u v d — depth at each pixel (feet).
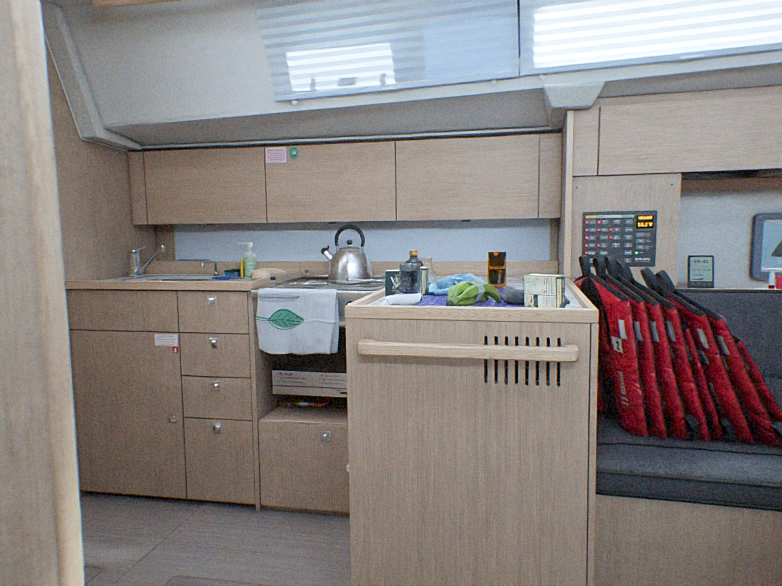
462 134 8.139
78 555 2.029
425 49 6.765
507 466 4.803
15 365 1.790
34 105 1.829
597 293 5.960
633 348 5.727
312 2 6.791
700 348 5.669
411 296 5.240
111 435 8.001
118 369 7.868
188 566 6.470
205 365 7.589
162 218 9.104
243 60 7.350
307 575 6.253
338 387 7.419
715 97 6.772
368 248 9.058
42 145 1.857
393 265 8.660
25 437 1.830
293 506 7.538
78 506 2.026
